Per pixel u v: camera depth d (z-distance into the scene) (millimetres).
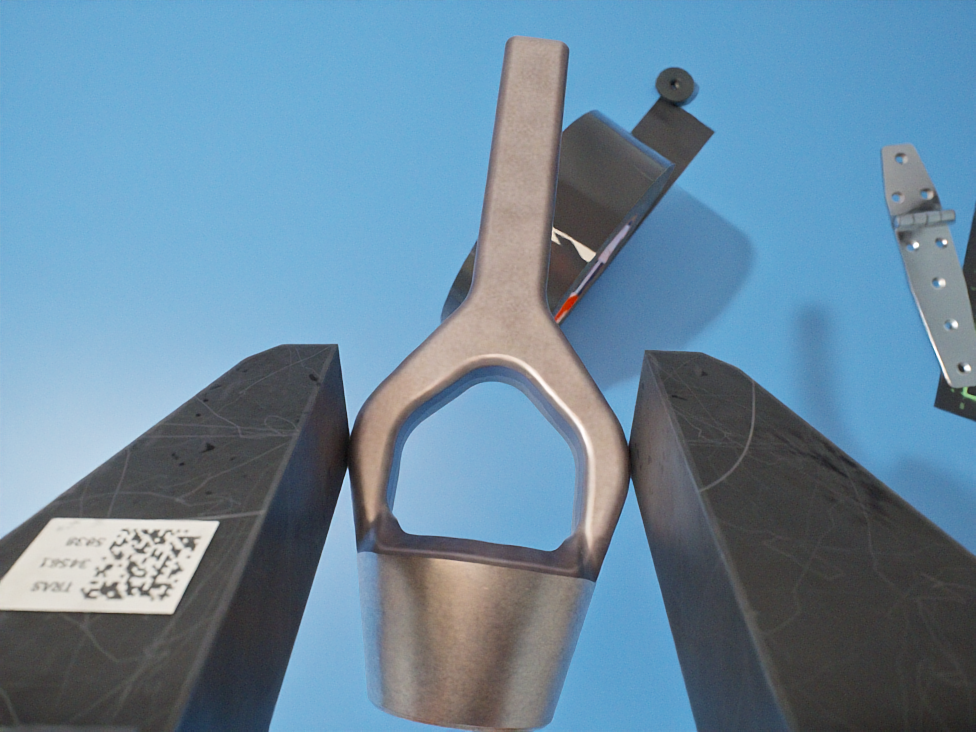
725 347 425
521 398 412
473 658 96
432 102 454
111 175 433
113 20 458
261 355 110
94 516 78
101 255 421
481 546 103
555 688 104
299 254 427
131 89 447
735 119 461
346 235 431
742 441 91
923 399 422
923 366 427
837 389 421
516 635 98
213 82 451
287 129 445
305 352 110
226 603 67
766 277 436
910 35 481
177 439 90
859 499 81
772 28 478
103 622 65
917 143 462
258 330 415
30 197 428
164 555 72
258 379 103
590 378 125
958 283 436
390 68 459
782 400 418
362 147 445
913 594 69
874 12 484
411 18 468
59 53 451
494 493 399
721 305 431
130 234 425
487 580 97
